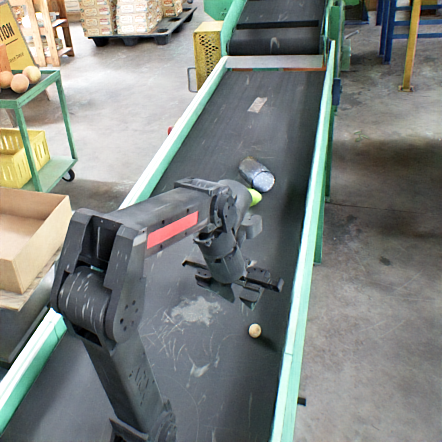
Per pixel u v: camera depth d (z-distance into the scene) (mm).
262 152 1463
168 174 1433
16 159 2745
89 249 544
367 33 4748
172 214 574
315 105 1691
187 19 6167
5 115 4276
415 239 2167
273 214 1192
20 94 2567
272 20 2276
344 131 3117
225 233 719
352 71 3967
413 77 3685
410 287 1935
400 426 1476
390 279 1986
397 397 1555
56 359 908
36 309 1307
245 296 765
